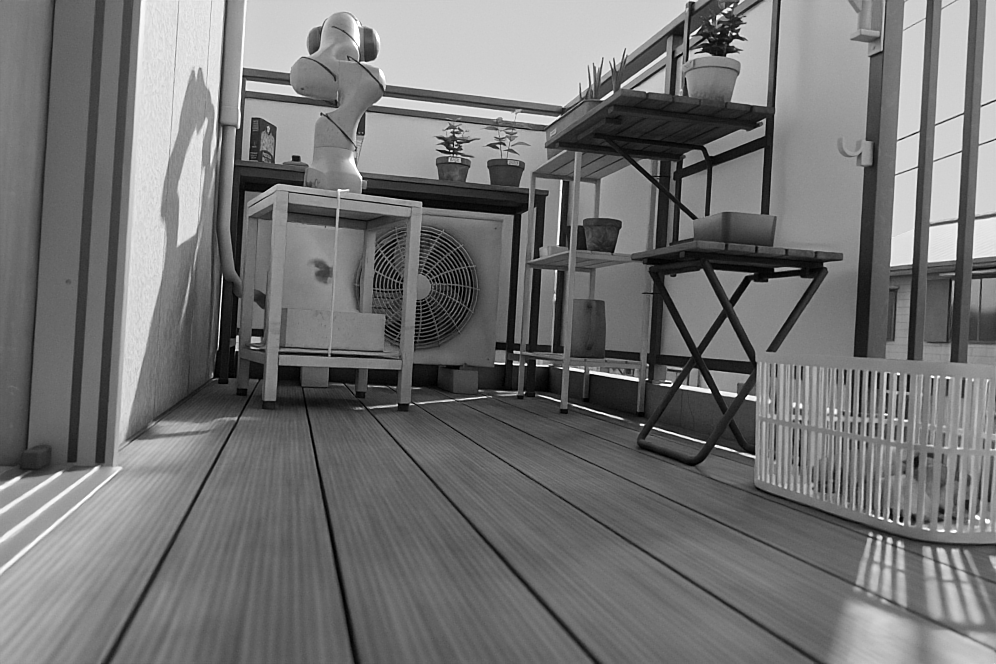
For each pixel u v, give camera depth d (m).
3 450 1.159
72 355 1.169
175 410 1.972
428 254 3.056
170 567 0.734
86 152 1.170
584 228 2.601
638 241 2.738
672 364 2.421
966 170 1.402
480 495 1.146
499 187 3.068
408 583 0.728
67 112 1.166
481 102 3.427
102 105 1.175
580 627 0.642
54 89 1.162
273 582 0.709
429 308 3.059
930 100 1.499
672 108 1.885
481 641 0.600
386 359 2.250
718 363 2.163
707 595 0.744
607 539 0.933
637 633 0.636
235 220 2.873
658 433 2.084
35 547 0.772
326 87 2.338
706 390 2.275
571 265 2.488
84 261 1.171
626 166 2.771
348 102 2.339
